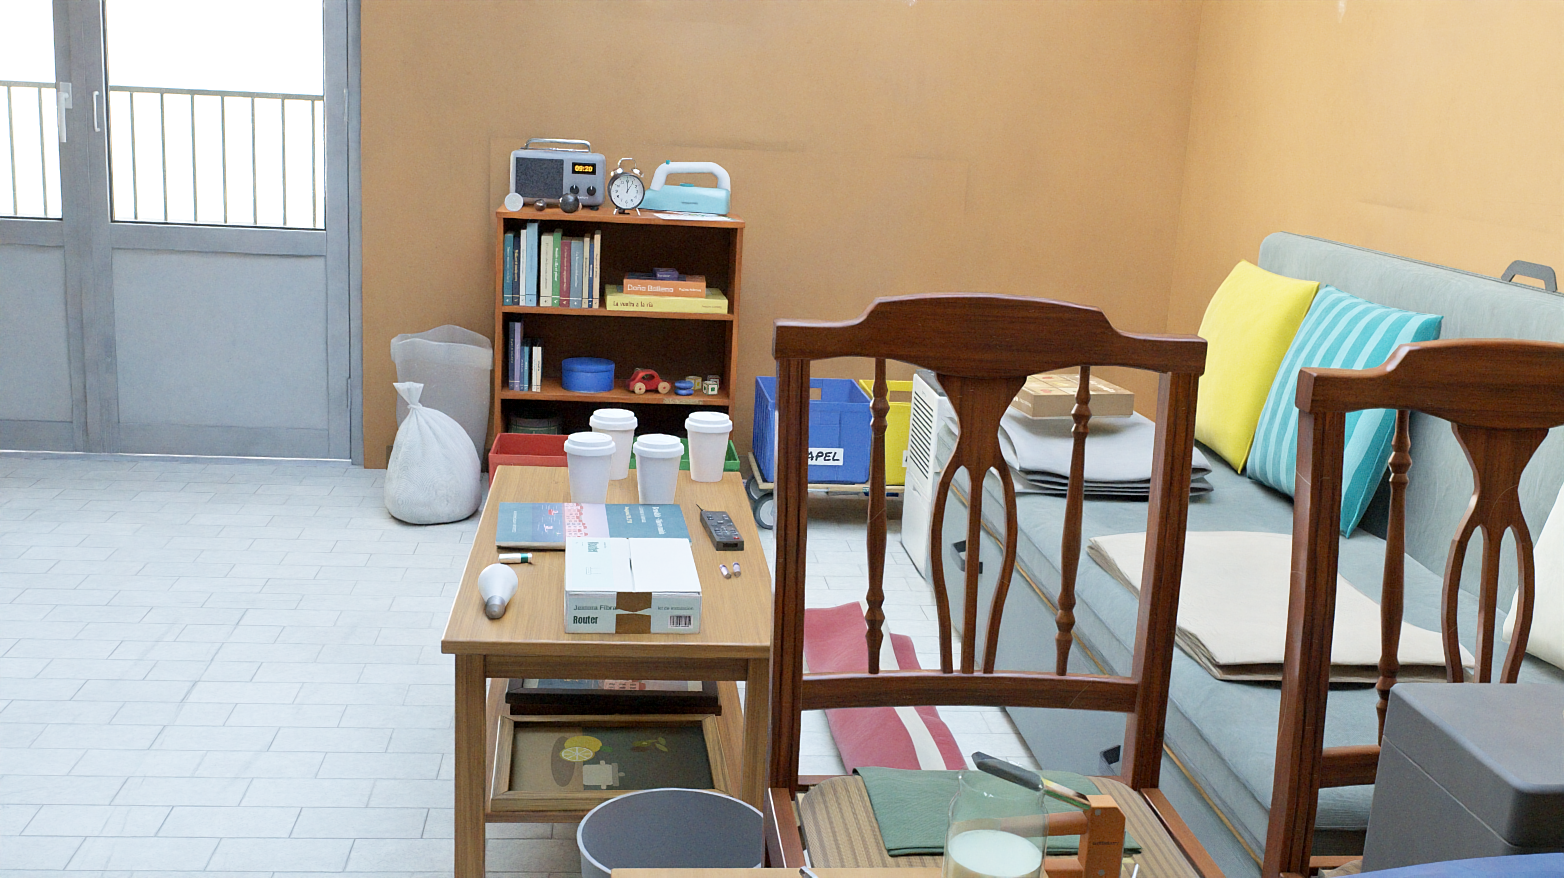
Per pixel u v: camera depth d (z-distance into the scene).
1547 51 2.654
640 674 2.028
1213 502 2.846
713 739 2.316
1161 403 1.572
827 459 3.891
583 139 4.186
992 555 2.901
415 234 4.200
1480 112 2.862
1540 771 1.148
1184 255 4.362
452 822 2.316
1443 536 2.533
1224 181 4.086
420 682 2.843
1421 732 1.262
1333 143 3.460
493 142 4.163
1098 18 4.252
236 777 2.420
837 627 2.972
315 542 3.643
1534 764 1.160
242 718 2.640
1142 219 4.403
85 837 2.203
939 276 4.381
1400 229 3.150
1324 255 3.077
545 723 2.351
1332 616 1.404
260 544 3.603
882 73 4.228
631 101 4.175
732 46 4.168
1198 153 4.276
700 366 4.328
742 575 2.270
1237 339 3.111
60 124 4.010
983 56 4.245
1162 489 1.560
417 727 2.646
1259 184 3.860
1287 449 2.780
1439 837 1.228
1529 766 1.156
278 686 2.786
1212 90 4.186
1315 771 1.427
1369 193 3.286
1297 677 1.413
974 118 4.284
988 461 1.583
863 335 1.535
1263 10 3.861
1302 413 1.408
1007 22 4.229
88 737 2.529
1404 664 1.915
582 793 2.116
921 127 4.274
